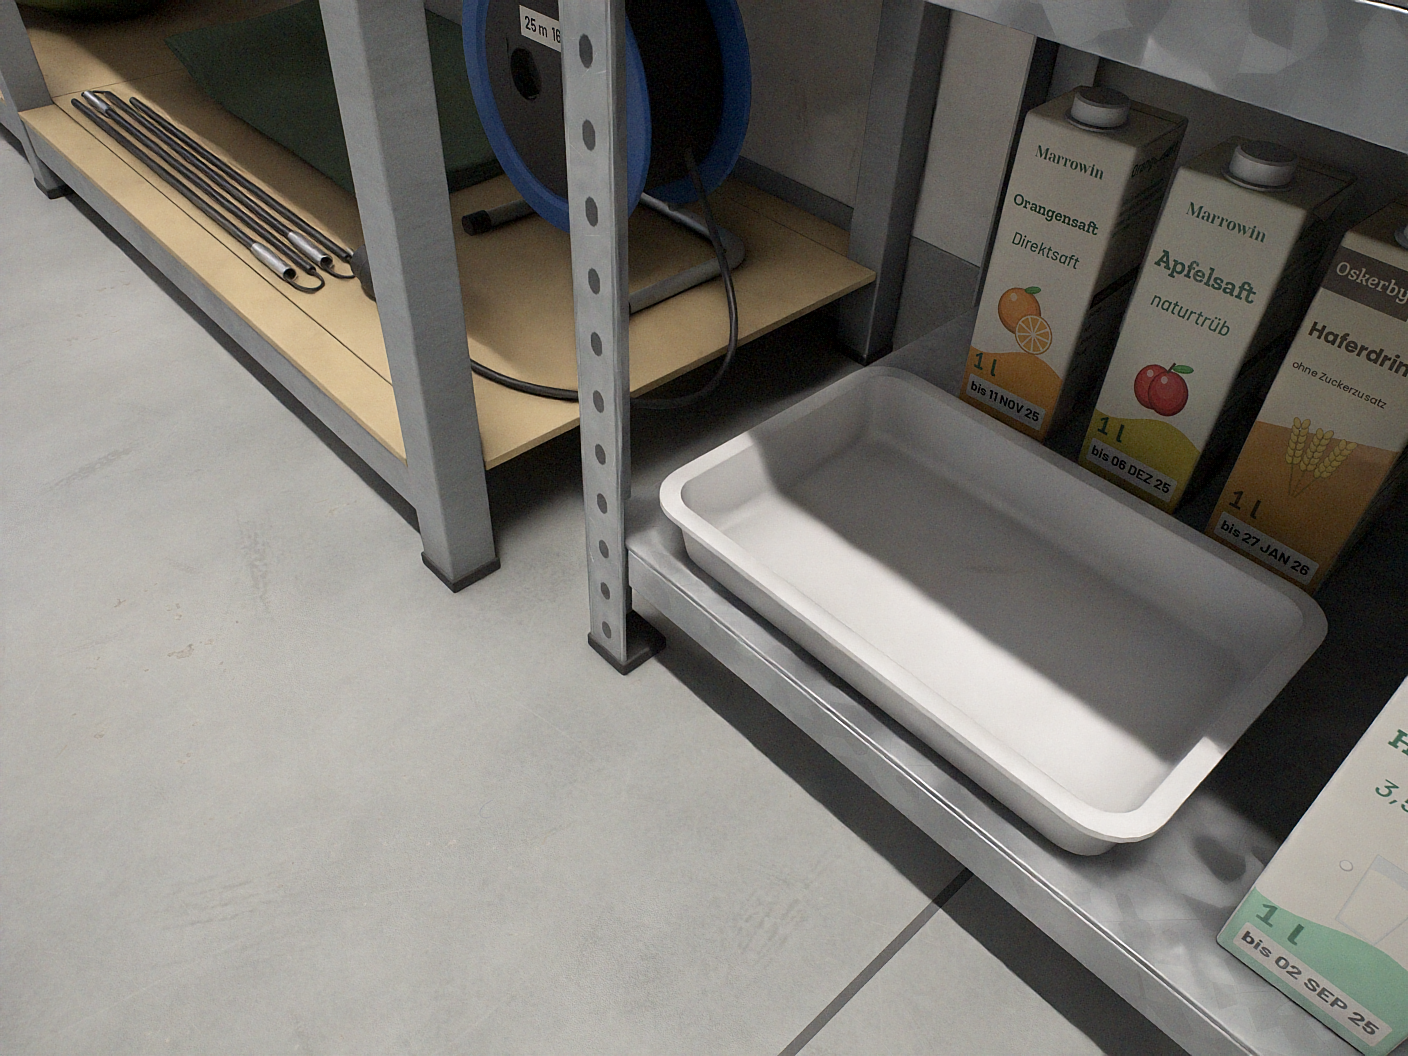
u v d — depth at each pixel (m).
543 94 0.854
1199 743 0.496
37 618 0.750
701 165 0.900
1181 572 0.610
